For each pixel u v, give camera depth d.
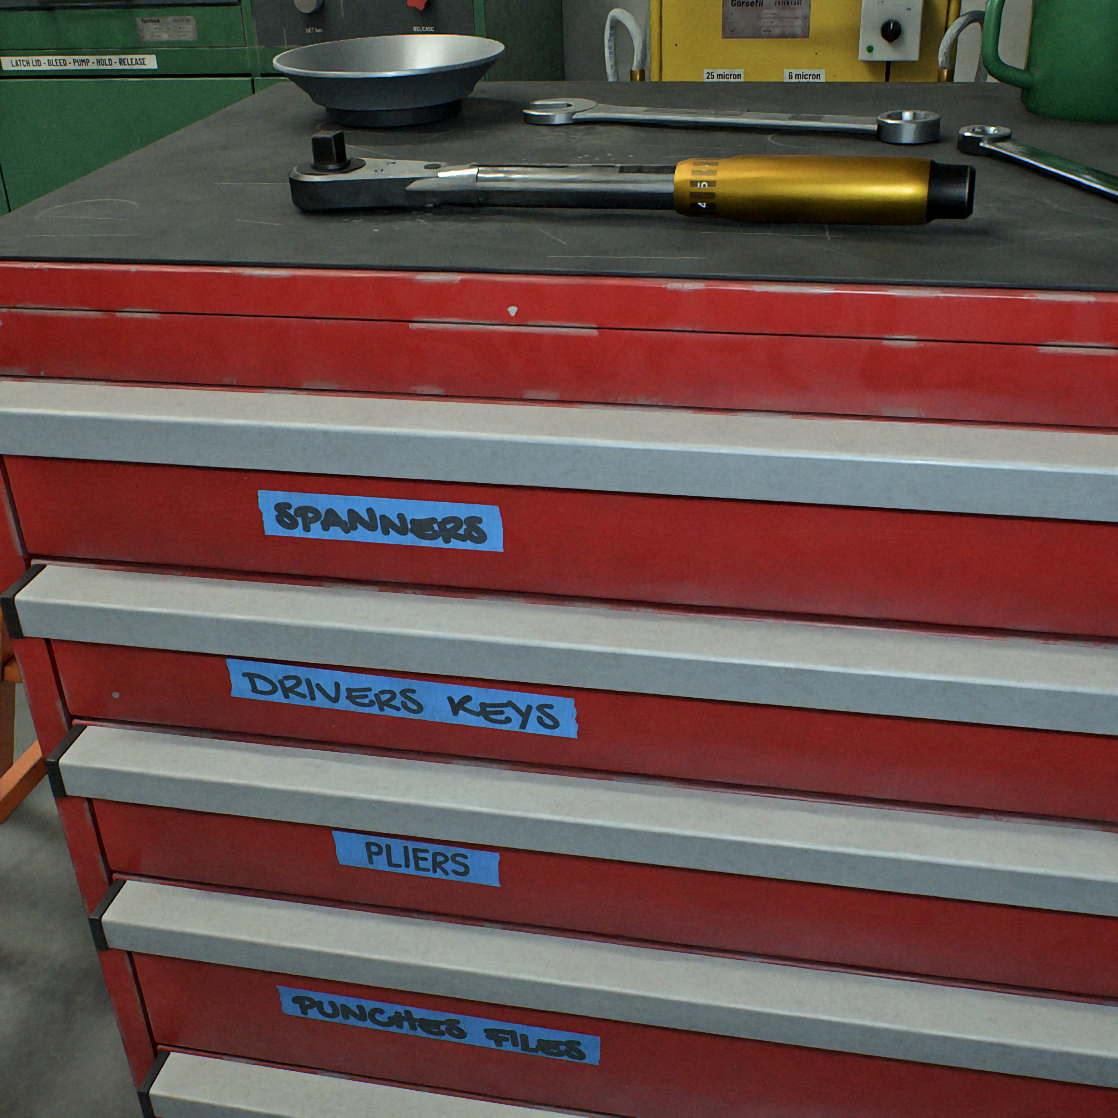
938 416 0.579
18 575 0.731
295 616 0.667
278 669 0.723
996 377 0.565
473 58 0.916
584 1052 0.818
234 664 0.728
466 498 0.648
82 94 2.364
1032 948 0.708
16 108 2.403
